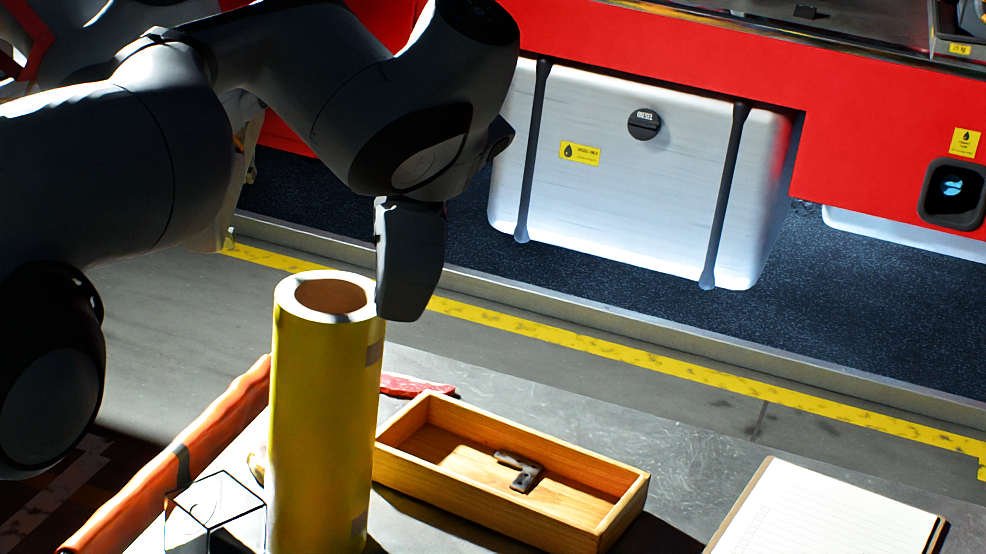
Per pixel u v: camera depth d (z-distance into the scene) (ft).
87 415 2.652
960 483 11.047
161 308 12.070
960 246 12.194
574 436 6.154
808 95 11.634
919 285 17.968
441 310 12.573
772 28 11.507
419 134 3.531
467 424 5.965
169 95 2.961
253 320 12.062
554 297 12.606
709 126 12.132
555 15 12.078
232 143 3.053
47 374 2.534
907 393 11.857
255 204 17.922
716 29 11.673
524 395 6.404
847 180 11.801
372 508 5.548
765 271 17.845
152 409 10.723
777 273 17.831
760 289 17.381
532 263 17.330
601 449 6.088
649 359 12.212
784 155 12.161
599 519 5.589
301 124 3.609
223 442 6.074
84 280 2.692
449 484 5.510
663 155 12.369
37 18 4.346
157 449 10.281
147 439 10.376
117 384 10.971
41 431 2.552
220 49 3.384
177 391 10.977
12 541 9.213
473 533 5.479
